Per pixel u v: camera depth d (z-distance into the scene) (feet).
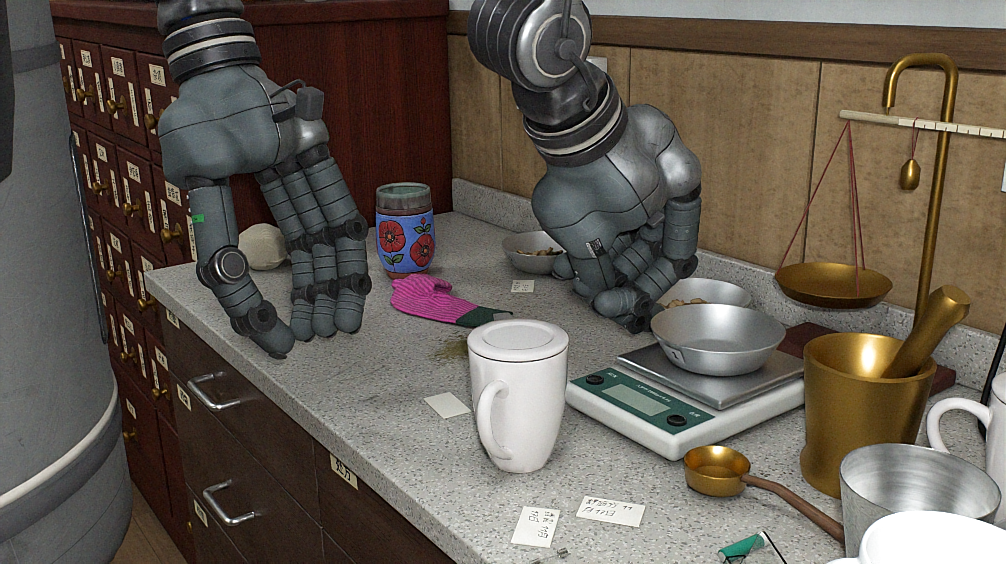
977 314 3.015
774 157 3.546
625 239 3.020
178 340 4.355
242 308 2.690
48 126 1.751
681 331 3.088
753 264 3.705
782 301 3.583
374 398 3.059
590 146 2.474
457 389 3.111
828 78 3.285
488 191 5.087
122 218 6.050
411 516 2.510
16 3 1.641
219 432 4.099
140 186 5.502
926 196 3.075
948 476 1.871
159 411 6.403
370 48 4.939
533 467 2.575
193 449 4.551
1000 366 2.927
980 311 3.004
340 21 4.768
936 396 2.981
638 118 2.629
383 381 3.185
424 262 4.171
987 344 2.947
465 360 3.342
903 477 1.919
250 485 3.874
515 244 4.485
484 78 5.000
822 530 2.290
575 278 2.903
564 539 2.278
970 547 1.567
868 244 3.290
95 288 1.975
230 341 3.567
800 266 3.273
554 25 2.206
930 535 1.591
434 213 5.449
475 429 2.836
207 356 4.006
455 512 2.402
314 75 4.789
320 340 3.556
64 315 1.798
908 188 2.794
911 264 3.170
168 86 4.644
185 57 2.674
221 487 4.152
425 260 4.168
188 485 4.816
